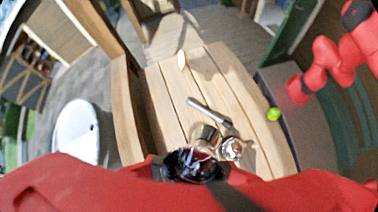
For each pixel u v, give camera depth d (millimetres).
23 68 1079
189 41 1799
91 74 1922
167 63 577
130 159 329
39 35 1010
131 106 393
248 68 1489
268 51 1091
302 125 464
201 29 1892
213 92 491
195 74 533
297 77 485
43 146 1545
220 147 393
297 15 639
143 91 538
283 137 384
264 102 446
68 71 2238
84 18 262
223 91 487
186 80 527
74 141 522
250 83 483
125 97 409
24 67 1109
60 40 1565
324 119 439
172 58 585
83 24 279
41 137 1657
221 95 482
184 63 536
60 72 2374
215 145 122
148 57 1788
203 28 1898
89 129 533
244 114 442
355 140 458
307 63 1208
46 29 1066
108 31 369
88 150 491
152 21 2235
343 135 586
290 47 1388
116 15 2835
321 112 458
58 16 1077
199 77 524
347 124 573
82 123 555
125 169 65
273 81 574
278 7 2167
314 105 483
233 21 1917
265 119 422
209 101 479
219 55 556
